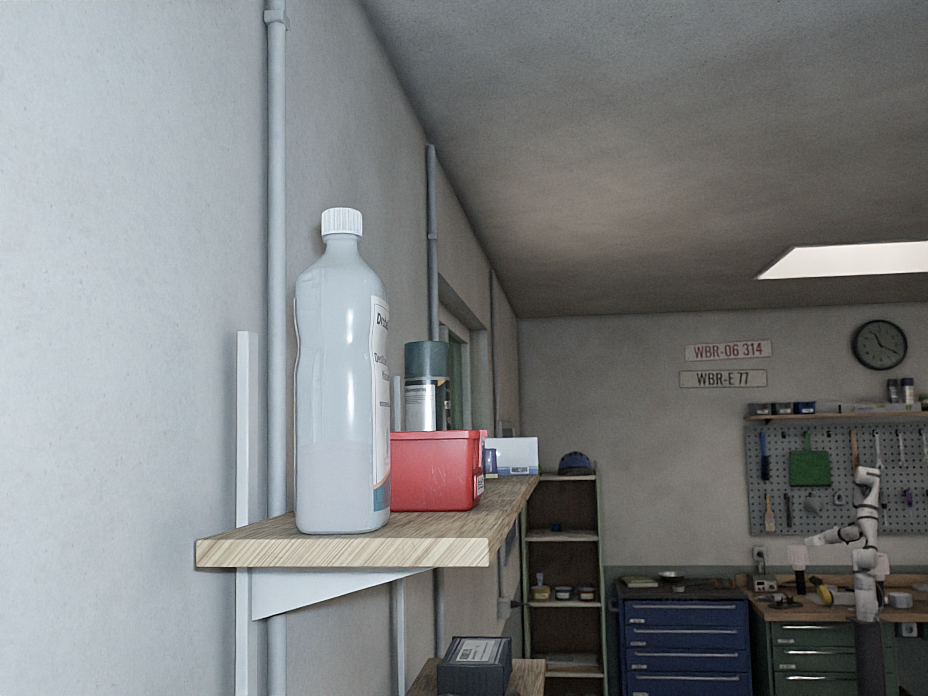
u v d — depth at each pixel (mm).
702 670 4284
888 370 4760
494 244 3032
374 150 1359
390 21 1367
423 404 1108
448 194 2228
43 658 471
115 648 545
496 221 2698
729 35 1444
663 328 4957
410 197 1667
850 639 4041
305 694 919
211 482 699
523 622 4691
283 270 835
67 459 501
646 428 4913
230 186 762
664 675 4307
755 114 1816
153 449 604
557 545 4907
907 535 4660
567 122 1838
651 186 2344
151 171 616
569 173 2207
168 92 647
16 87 466
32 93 480
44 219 487
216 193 731
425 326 1789
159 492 611
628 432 4924
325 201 1067
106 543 539
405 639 1350
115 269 562
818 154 2098
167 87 646
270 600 715
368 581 705
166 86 645
